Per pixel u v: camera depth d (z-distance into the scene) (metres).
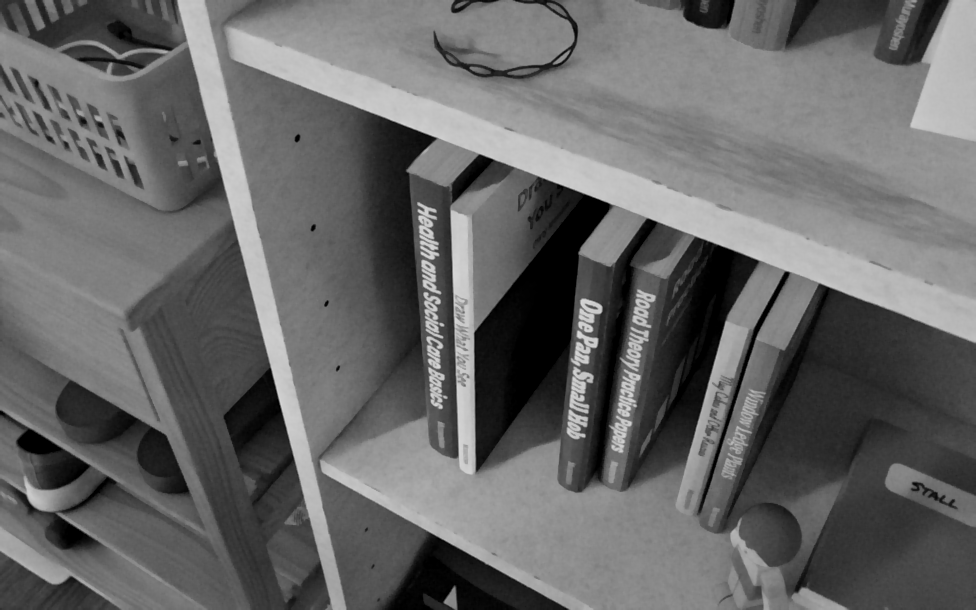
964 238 0.333
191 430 0.728
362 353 0.673
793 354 0.576
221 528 0.823
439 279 0.546
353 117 0.548
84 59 0.770
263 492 0.911
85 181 0.689
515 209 0.541
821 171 0.358
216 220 0.661
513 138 0.377
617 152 0.365
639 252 0.516
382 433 0.690
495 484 0.661
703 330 0.684
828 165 0.360
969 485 0.632
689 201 0.350
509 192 0.524
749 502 0.652
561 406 0.706
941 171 0.358
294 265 0.554
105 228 0.655
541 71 0.398
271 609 0.972
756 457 0.662
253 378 0.780
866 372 0.717
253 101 0.466
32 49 0.590
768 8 0.399
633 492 0.657
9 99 0.676
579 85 0.395
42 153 0.711
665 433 0.690
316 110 0.514
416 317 0.729
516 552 0.626
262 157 0.489
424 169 0.501
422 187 0.501
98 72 0.571
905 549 0.601
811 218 0.340
